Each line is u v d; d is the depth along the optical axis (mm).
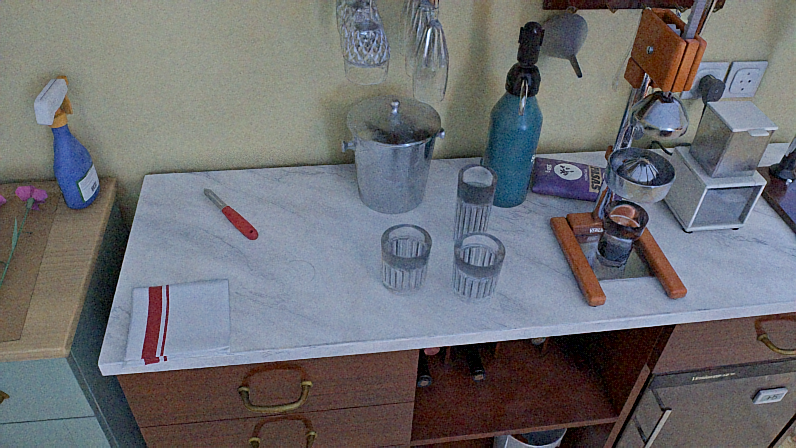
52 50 1061
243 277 1041
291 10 1078
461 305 1014
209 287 1008
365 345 954
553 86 1252
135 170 1243
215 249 1088
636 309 1021
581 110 1300
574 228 1129
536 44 1016
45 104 1015
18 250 1065
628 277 1066
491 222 1170
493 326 984
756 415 1380
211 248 1089
